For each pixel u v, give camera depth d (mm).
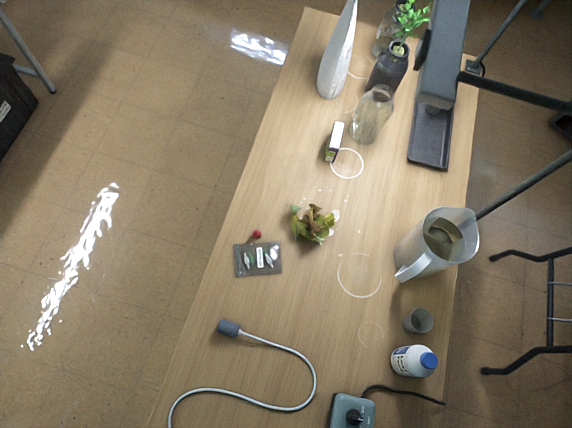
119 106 2003
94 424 1485
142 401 1528
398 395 874
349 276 964
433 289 971
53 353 1560
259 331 897
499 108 2228
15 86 1764
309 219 941
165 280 1705
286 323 909
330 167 1071
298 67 1187
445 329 938
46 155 1867
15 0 2191
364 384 876
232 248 962
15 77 1754
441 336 931
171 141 1957
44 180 1821
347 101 1158
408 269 824
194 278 1720
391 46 1037
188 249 1764
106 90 2031
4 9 2161
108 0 2253
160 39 2185
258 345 885
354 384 874
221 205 1857
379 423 850
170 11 2266
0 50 2060
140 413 1512
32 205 1772
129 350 1590
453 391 1647
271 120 1109
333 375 877
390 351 907
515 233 1946
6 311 1601
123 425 1492
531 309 1810
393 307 946
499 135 2158
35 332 1582
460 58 599
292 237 987
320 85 1127
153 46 2162
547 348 1377
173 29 2219
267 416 835
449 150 1098
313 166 1067
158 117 2000
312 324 913
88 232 1751
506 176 2064
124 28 2190
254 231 955
